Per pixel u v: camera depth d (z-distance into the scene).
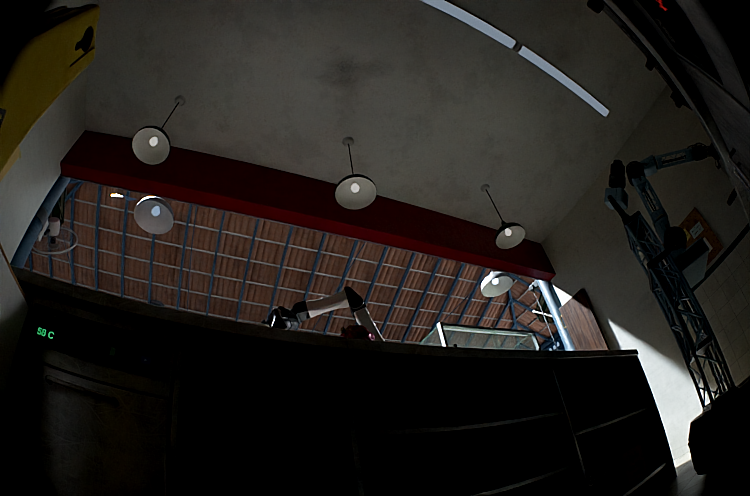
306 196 2.742
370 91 2.445
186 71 2.071
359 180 2.365
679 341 1.304
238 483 0.703
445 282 15.850
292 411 1.376
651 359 2.370
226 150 2.606
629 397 1.676
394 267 14.705
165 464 0.616
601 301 3.034
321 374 1.128
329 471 0.970
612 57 2.292
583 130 2.852
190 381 1.099
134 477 0.553
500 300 17.374
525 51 2.232
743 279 1.658
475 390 1.470
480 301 16.887
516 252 3.547
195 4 1.733
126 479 0.538
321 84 2.353
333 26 2.050
